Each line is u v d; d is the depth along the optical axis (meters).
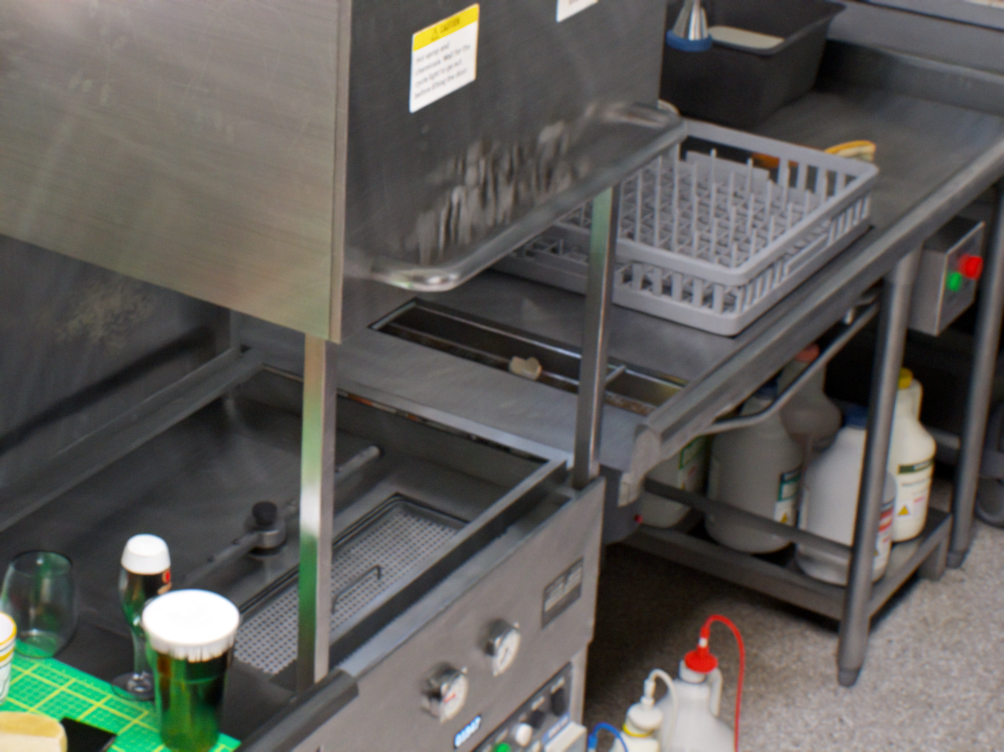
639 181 3.829
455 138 2.523
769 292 3.534
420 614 2.924
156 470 3.238
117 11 2.471
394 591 2.851
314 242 2.413
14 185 2.640
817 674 4.226
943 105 4.306
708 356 3.408
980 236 4.002
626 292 3.540
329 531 2.577
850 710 4.130
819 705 4.142
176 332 3.337
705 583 4.492
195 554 3.046
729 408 3.522
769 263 3.497
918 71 4.323
